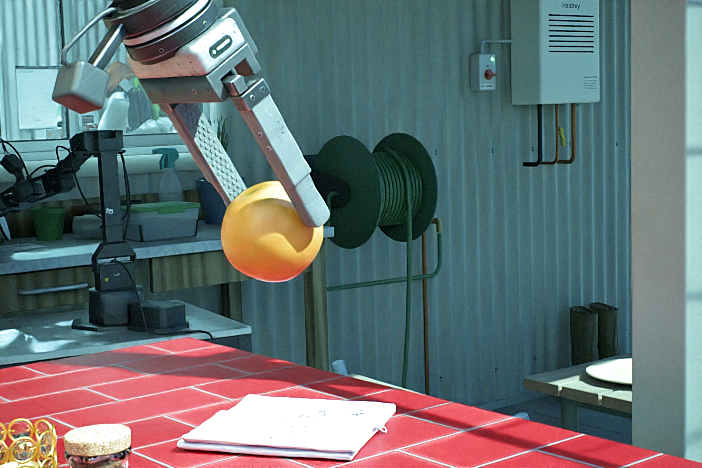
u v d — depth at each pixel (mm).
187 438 1191
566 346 5081
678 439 1308
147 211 3260
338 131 4261
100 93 710
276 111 759
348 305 4345
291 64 4110
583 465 1118
